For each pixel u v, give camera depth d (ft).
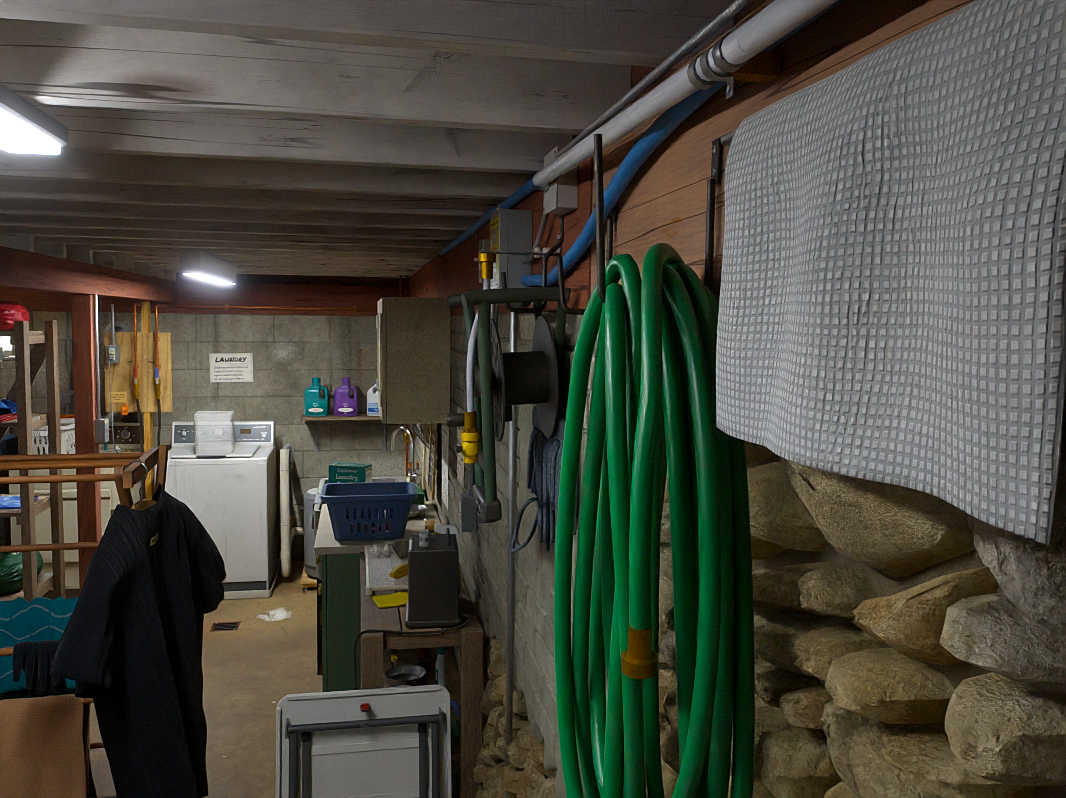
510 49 3.325
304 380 21.562
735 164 2.306
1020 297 1.322
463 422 5.407
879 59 1.712
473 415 5.341
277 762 8.198
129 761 6.105
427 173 7.142
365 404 21.907
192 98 4.297
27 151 4.750
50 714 6.626
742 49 2.417
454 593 8.729
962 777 2.020
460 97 4.551
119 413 20.451
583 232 4.597
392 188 7.105
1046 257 1.280
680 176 3.506
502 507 7.760
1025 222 1.306
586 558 3.462
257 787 11.326
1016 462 1.353
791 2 2.116
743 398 2.312
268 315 21.278
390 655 11.360
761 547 3.123
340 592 11.936
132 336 18.800
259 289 21.171
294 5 3.111
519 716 7.579
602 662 3.636
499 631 7.968
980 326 1.400
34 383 20.369
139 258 16.622
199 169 6.805
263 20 3.094
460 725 8.836
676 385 2.882
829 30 2.399
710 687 2.693
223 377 21.172
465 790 8.835
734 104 3.003
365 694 8.465
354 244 12.234
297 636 16.713
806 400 1.890
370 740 8.452
